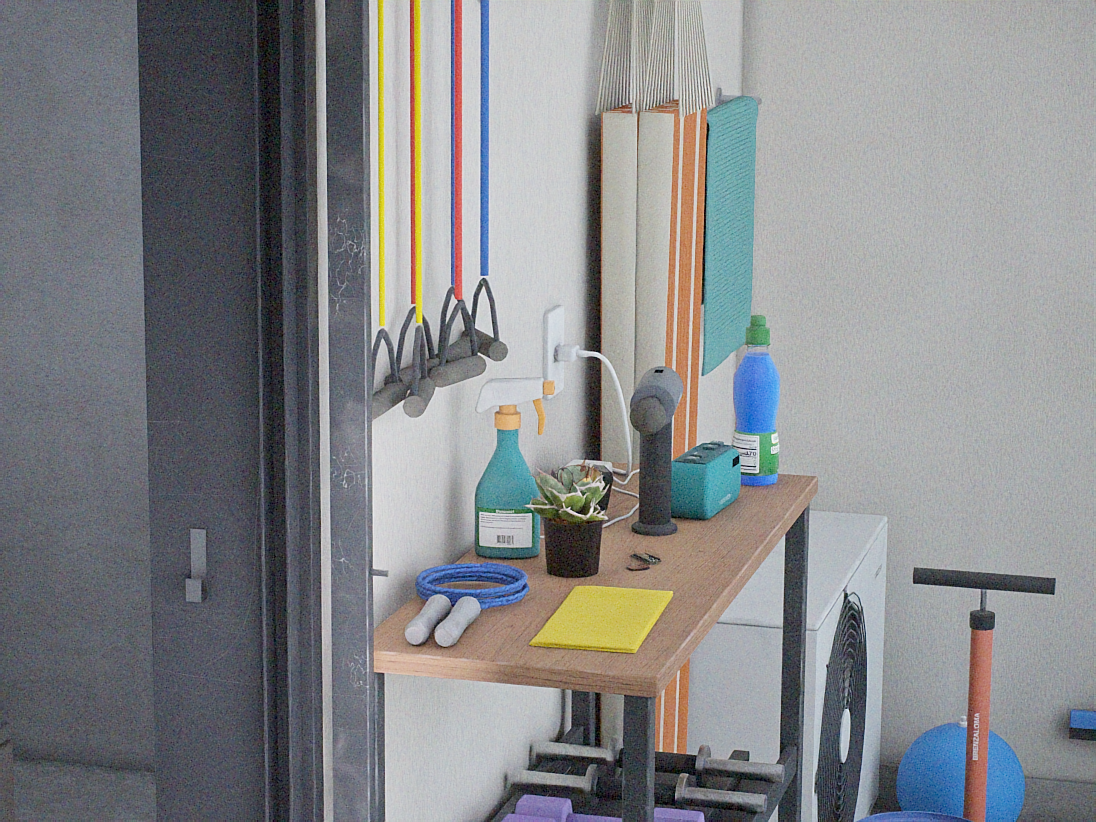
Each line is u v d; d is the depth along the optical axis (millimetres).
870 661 4792
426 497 3236
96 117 5047
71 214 5100
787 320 4980
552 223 3712
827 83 4874
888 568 5019
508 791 3673
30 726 5343
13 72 5076
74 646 5280
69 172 5084
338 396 2838
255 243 2798
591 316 3953
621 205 3844
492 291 3452
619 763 3722
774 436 3712
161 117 2799
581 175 3848
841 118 4879
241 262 2806
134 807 5088
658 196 3823
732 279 4488
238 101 2772
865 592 4680
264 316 2789
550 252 3712
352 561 2871
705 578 3241
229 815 2937
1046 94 4771
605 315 3885
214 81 2775
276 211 2784
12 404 5213
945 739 4817
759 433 3700
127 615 5235
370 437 2850
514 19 3472
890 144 4864
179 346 2844
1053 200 4804
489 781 3579
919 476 4969
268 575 2846
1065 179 4791
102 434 5173
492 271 3446
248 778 2922
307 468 2831
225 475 2859
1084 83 4749
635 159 3825
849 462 5000
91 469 5194
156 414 2867
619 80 3951
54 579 5263
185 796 2948
